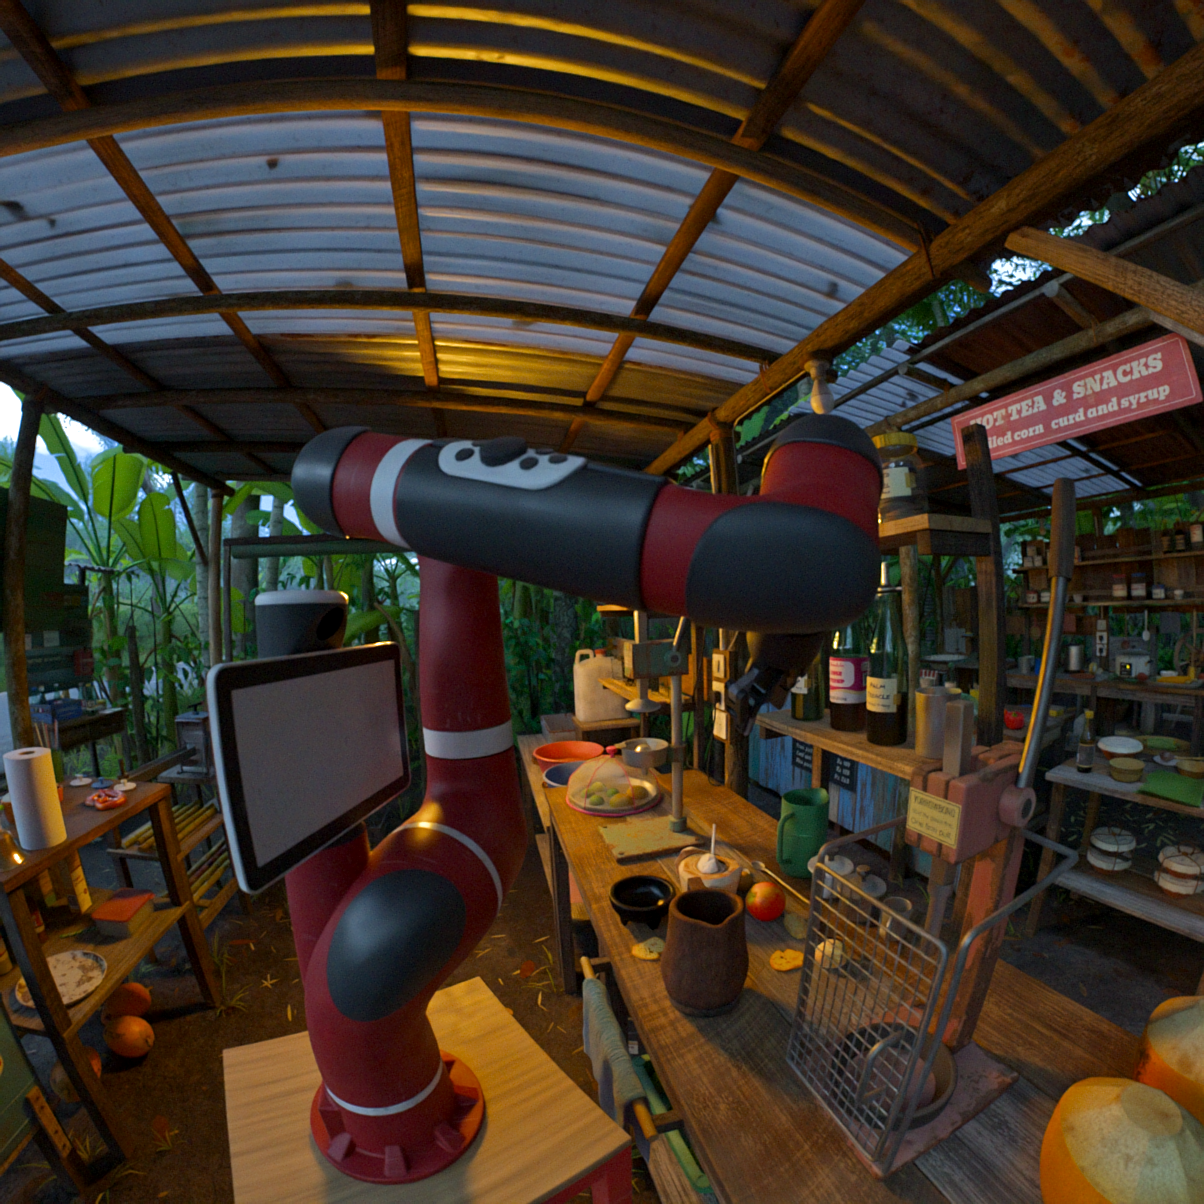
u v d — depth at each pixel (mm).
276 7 318
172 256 769
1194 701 1615
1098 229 737
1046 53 297
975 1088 305
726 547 242
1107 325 950
